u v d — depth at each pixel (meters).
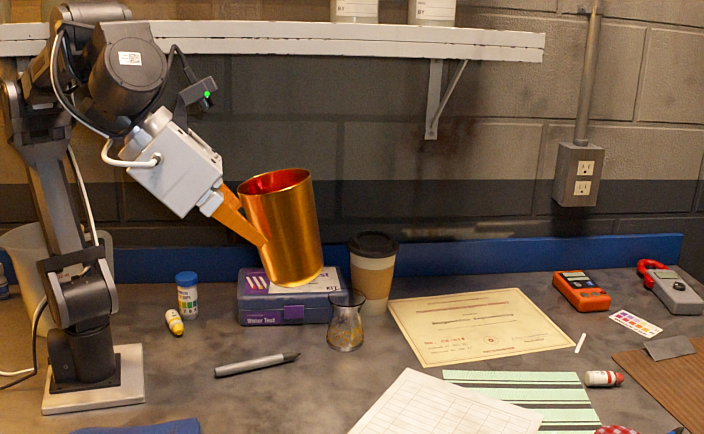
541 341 0.994
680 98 1.177
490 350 0.966
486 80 1.109
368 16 0.866
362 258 1.015
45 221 0.785
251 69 1.044
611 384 0.866
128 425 0.762
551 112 1.149
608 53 1.122
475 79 1.106
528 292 1.162
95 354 0.801
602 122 1.171
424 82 1.095
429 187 1.168
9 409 0.768
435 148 1.141
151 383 0.850
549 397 0.846
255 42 0.790
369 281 1.028
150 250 1.115
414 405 0.824
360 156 1.127
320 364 0.917
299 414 0.804
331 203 1.151
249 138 1.086
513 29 1.082
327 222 1.164
